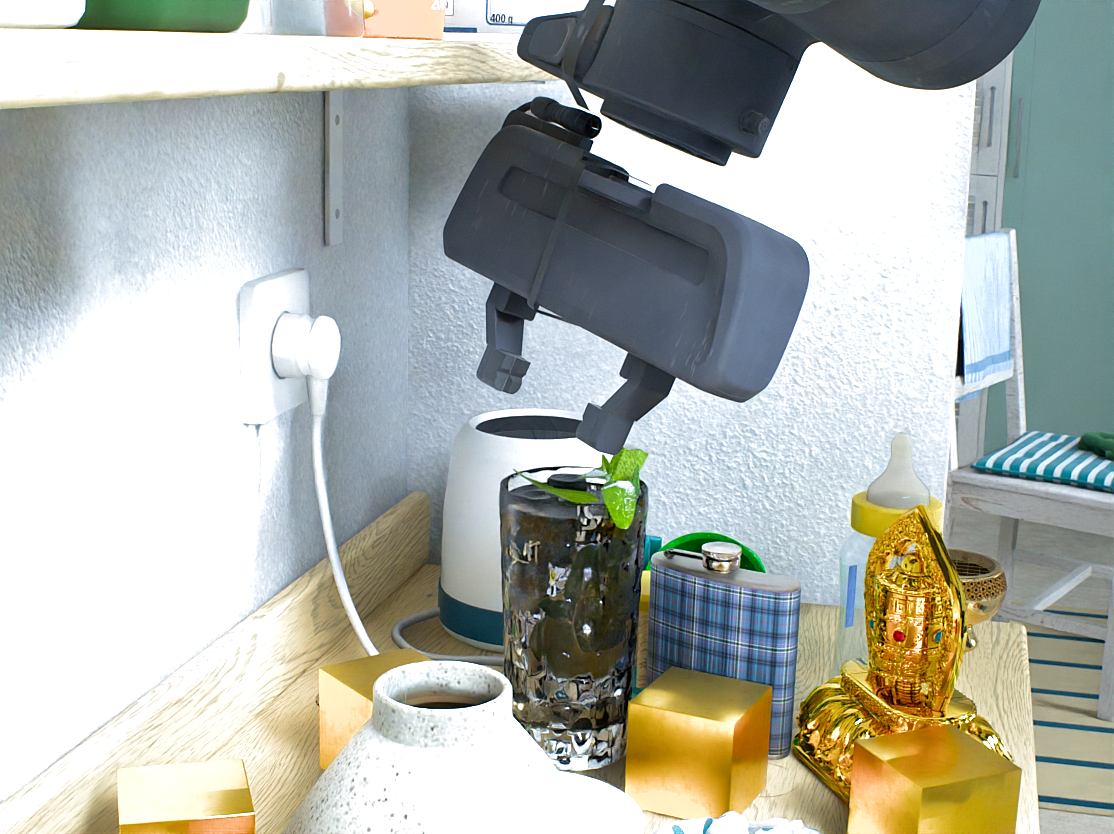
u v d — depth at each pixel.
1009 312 3.534
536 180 0.777
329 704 0.855
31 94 0.411
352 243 1.103
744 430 1.179
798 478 1.176
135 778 0.723
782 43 0.709
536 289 0.757
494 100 1.175
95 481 0.793
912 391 1.143
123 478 0.820
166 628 0.879
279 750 0.893
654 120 0.716
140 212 0.815
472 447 1.038
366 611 1.098
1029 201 4.766
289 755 0.887
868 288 1.136
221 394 0.924
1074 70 4.658
